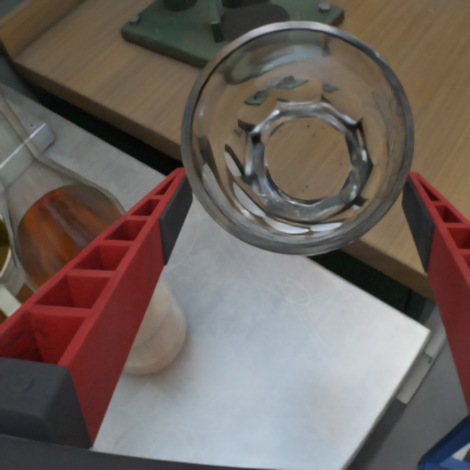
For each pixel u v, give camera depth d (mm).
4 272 426
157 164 679
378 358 397
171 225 156
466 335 104
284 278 451
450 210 142
